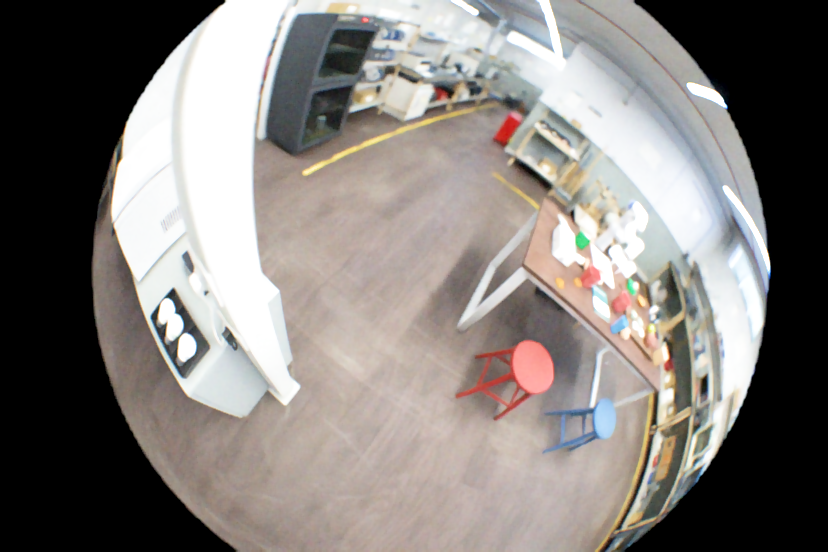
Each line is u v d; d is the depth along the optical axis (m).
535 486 1.244
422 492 1.061
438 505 1.030
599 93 2.603
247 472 0.742
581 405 1.776
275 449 0.914
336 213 1.899
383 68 2.708
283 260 1.522
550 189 3.869
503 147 4.074
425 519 0.948
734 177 0.910
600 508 1.142
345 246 1.773
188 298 0.535
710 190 2.090
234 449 0.787
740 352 0.938
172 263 0.545
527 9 2.604
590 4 0.887
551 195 3.735
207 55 0.067
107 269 0.529
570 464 1.414
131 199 0.264
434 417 1.362
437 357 1.589
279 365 0.761
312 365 1.268
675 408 1.921
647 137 2.550
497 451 1.348
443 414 1.391
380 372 1.403
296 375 1.198
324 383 1.241
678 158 2.339
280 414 1.041
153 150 0.316
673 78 0.909
